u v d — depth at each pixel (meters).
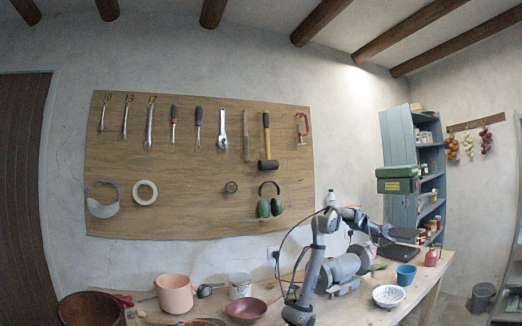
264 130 1.056
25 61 0.694
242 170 1.007
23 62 0.688
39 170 0.651
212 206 0.919
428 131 1.581
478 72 1.044
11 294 0.334
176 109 0.911
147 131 0.852
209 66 1.081
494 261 0.591
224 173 0.973
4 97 0.613
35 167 0.653
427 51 1.305
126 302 0.555
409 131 1.207
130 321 0.467
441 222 1.276
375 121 1.470
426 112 1.354
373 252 0.971
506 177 0.734
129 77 0.920
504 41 0.714
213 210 0.916
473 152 1.104
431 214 1.409
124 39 0.944
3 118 0.598
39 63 0.725
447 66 1.372
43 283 0.496
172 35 1.045
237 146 1.024
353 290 0.693
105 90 0.850
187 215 0.871
